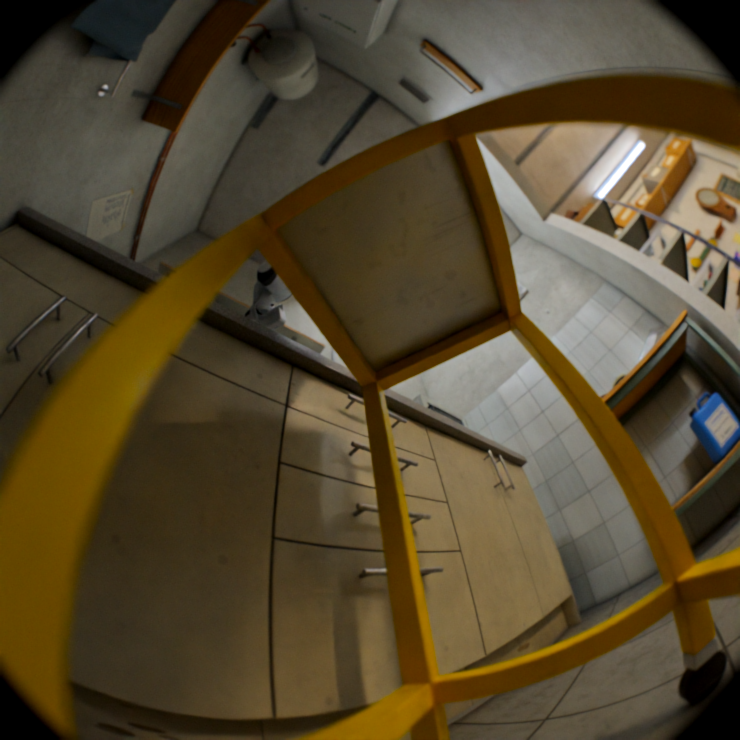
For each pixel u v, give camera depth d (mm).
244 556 320
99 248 409
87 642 94
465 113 226
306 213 384
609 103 67
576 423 1322
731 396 518
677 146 899
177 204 1307
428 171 355
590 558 916
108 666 91
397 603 281
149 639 155
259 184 1786
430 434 897
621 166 1592
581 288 1557
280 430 528
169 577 231
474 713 275
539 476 1395
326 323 483
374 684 258
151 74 353
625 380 866
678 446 745
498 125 192
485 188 346
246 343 630
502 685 153
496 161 1319
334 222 399
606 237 1094
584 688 185
